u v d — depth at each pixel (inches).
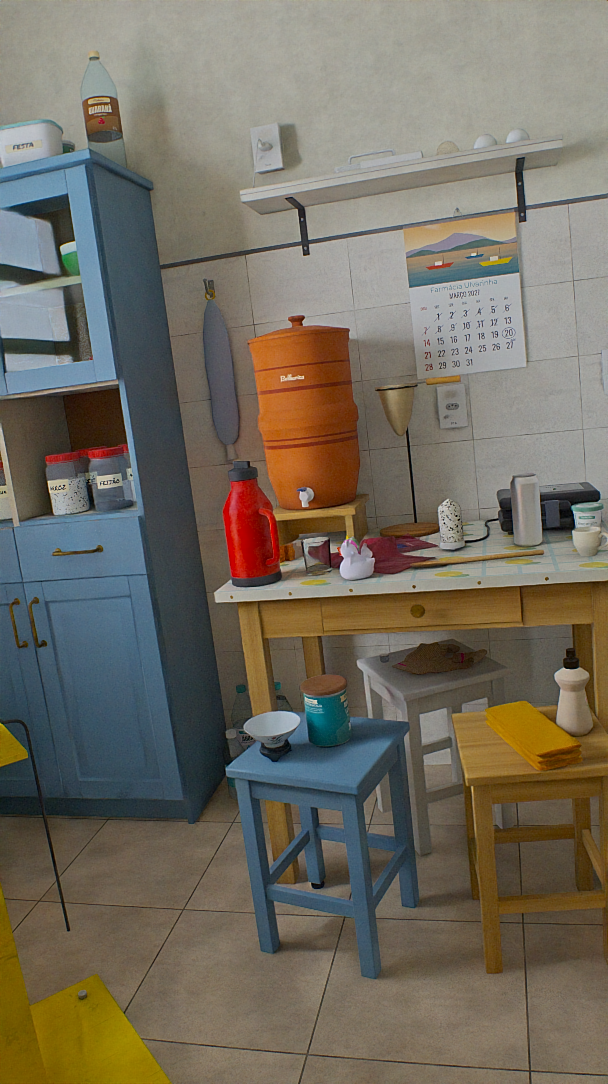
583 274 83.50
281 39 85.36
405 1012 59.83
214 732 99.72
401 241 86.96
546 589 66.60
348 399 83.31
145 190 90.68
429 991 61.67
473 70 81.78
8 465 87.25
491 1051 55.18
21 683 92.02
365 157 85.99
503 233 84.17
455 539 75.91
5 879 84.14
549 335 85.52
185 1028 60.77
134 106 90.39
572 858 76.25
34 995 66.10
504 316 85.87
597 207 81.86
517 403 87.72
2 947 51.13
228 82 87.54
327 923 71.36
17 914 77.74
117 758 90.90
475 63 81.60
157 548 87.29
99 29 89.45
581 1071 52.48
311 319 90.90
